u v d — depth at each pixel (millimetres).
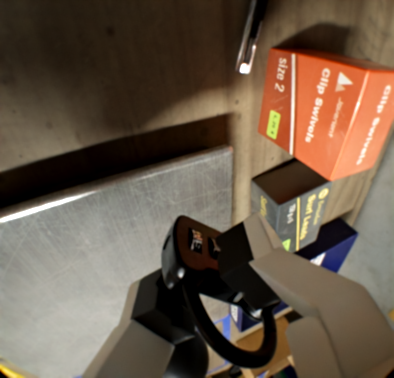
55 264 161
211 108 190
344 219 428
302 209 240
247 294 56
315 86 148
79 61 136
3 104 131
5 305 164
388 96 130
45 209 135
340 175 156
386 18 204
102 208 151
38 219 137
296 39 184
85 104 152
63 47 128
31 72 128
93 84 147
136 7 131
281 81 176
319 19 180
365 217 431
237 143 222
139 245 184
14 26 111
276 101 187
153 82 161
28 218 134
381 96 128
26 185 165
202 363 331
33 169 161
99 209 151
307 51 172
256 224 59
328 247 362
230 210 205
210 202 188
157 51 151
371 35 210
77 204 142
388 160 353
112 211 156
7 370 296
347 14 186
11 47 116
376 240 419
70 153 166
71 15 120
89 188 141
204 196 182
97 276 185
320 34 189
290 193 230
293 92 168
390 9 199
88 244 163
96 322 223
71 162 170
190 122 190
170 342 67
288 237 262
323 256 482
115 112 163
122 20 133
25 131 145
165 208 173
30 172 161
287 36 179
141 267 200
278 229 243
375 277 441
